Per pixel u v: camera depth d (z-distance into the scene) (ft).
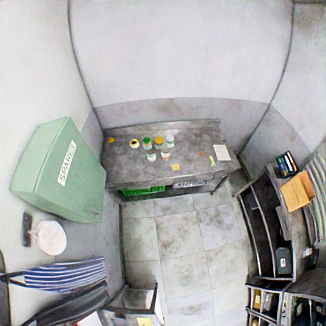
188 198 5.924
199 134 4.628
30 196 0.861
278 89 3.421
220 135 4.612
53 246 1.071
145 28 2.054
